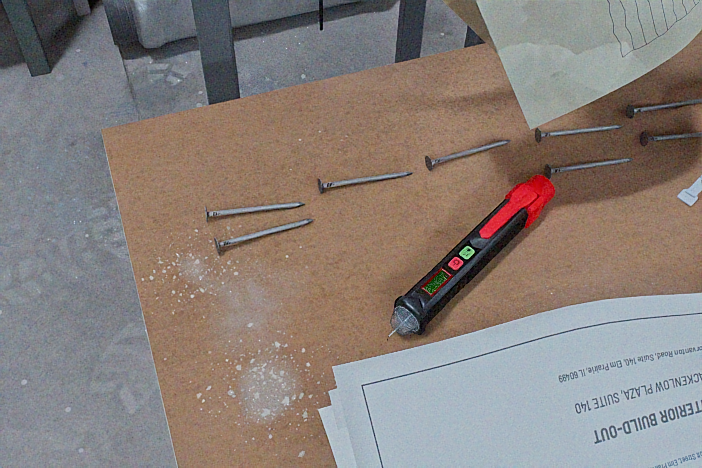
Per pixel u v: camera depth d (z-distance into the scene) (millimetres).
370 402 412
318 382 487
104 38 1819
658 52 475
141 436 1306
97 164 1617
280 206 556
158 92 1730
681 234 555
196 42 1818
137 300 1445
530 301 523
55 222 1536
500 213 531
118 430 1310
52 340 1398
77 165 1614
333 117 609
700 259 544
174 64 1778
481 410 424
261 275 530
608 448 436
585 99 486
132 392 1347
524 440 425
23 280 1463
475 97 623
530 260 541
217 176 575
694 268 540
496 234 525
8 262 1484
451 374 425
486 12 442
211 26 785
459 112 614
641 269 539
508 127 607
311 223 554
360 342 504
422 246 545
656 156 594
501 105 619
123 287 1460
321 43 1826
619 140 602
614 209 566
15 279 1464
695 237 554
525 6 441
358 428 407
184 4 1687
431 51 1819
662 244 550
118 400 1339
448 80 633
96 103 1708
